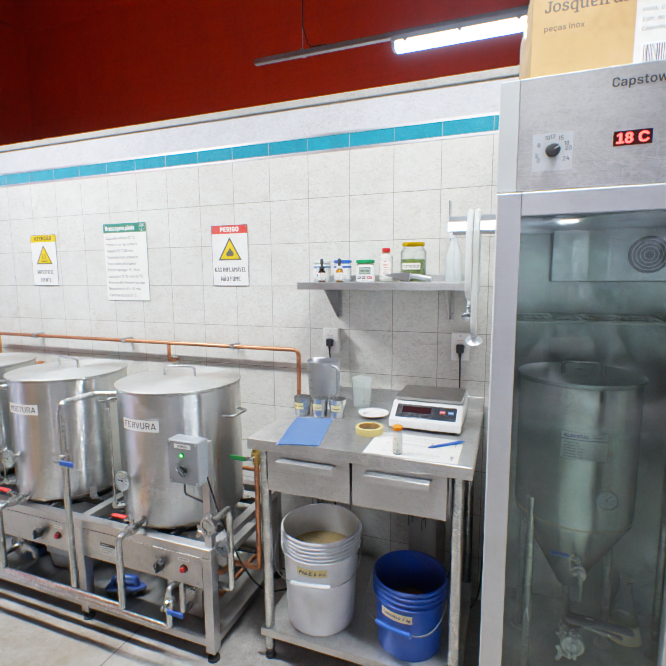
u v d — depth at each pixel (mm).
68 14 6033
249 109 2148
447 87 1844
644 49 1147
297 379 2177
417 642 1556
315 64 5018
